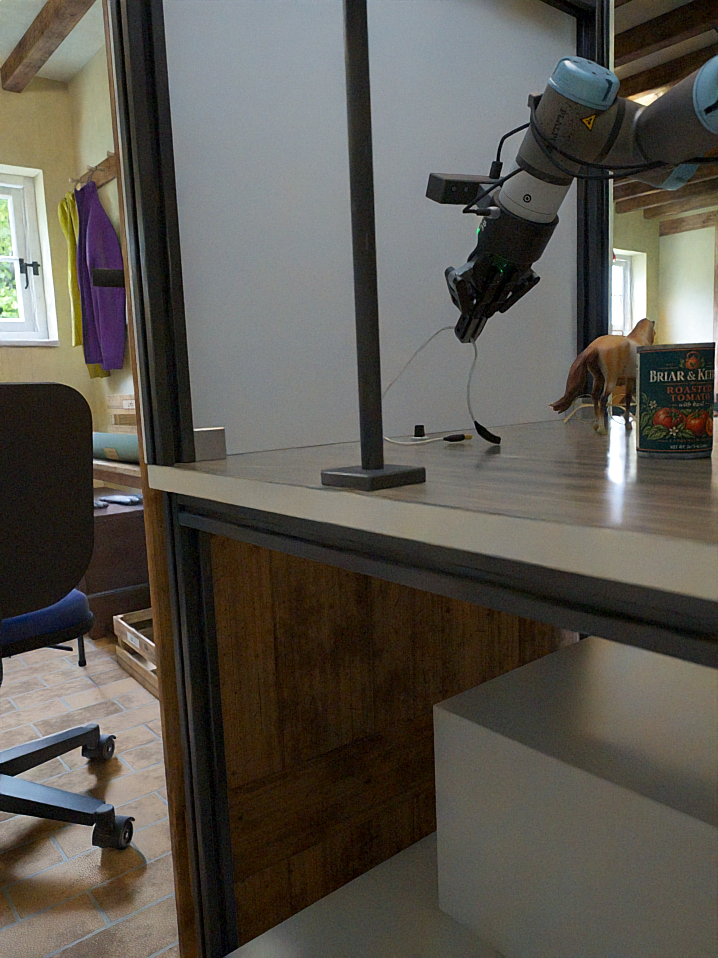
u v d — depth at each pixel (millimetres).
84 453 1309
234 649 1028
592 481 541
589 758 756
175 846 1002
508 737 808
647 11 2887
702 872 648
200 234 830
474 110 1098
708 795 682
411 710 1236
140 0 736
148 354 774
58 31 2670
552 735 808
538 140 696
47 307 3452
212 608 824
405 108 1011
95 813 1411
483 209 742
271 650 1064
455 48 1063
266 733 1071
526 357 1222
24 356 3302
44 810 1423
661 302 6616
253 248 875
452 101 1068
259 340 890
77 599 1432
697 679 938
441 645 1265
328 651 1124
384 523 511
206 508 735
